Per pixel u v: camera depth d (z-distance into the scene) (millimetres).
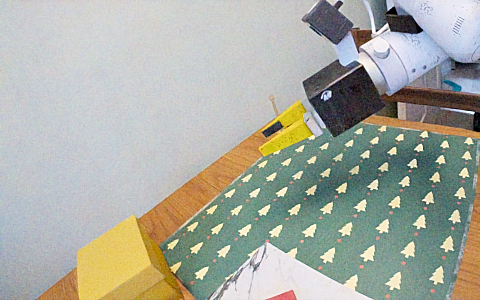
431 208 305
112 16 356
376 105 295
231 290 270
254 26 601
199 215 408
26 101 266
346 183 397
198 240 358
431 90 568
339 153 471
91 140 366
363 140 487
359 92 288
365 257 274
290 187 423
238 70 590
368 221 321
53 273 302
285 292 251
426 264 239
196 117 527
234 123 606
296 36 718
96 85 360
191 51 492
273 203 398
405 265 248
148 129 450
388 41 284
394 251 269
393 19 271
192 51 493
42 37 269
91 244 270
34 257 275
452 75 2339
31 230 276
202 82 524
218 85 556
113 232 287
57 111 312
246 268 297
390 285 233
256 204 405
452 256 235
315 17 260
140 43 408
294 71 735
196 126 531
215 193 454
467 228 258
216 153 580
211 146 567
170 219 413
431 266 235
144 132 444
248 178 471
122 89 399
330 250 297
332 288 248
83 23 319
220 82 558
